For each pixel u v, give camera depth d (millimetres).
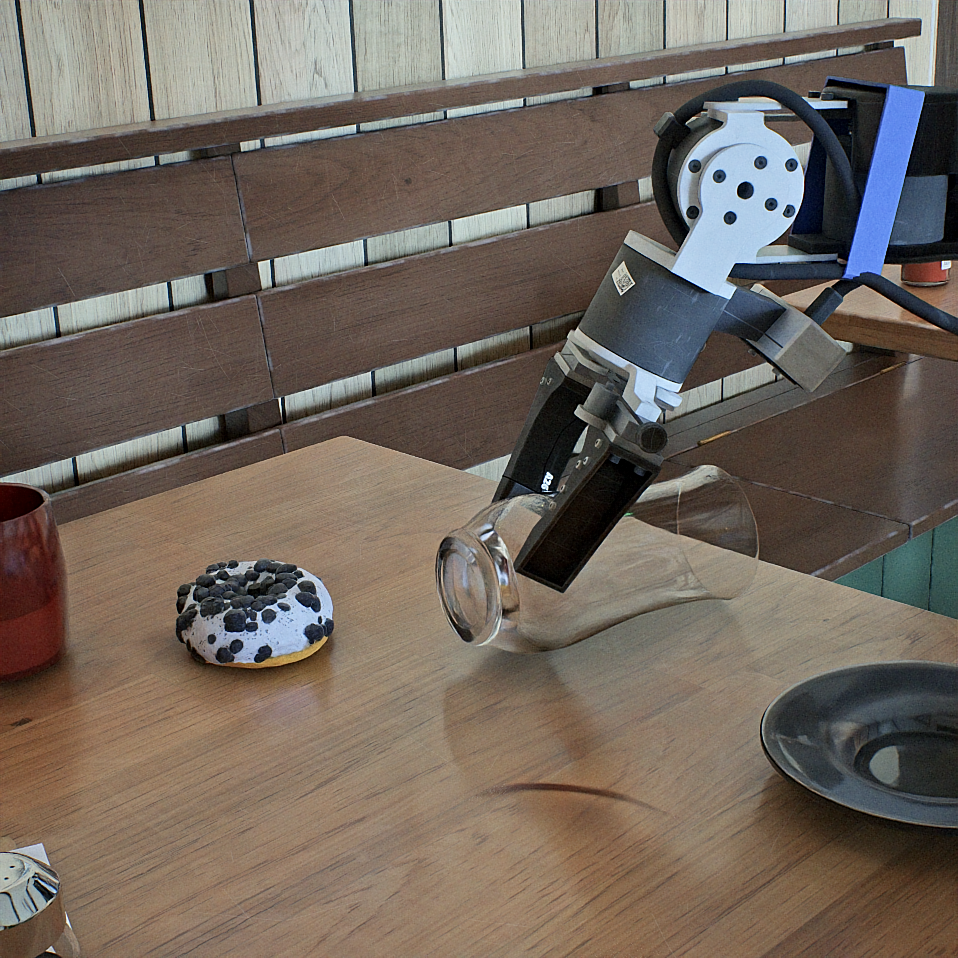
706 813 660
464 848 642
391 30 1687
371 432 1671
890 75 2272
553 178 1830
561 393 822
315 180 1604
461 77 1768
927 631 812
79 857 647
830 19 2218
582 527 744
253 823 666
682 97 1973
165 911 609
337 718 748
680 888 611
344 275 1636
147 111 1505
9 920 469
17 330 1459
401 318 1690
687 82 1978
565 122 1838
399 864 633
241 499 1030
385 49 1686
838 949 572
